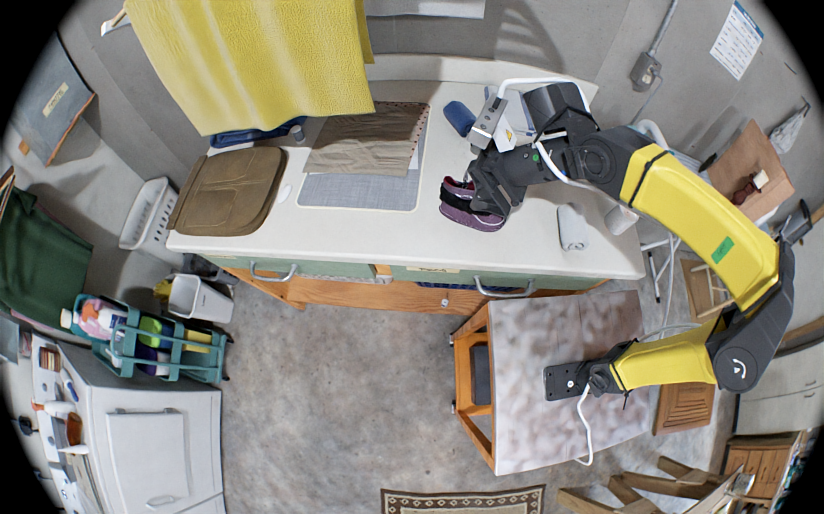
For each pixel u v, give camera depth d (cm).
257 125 36.5
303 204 52.2
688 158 61.3
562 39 48.0
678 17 23.3
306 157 57.3
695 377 17.2
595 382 36.2
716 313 125.3
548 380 45.1
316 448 110.0
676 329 125.0
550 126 26.0
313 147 57.5
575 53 50.9
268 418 114.4
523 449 41.3
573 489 96.8
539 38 49.8
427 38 55.4
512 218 50.6
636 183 18.6
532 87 64.4
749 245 9.3
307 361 126.0
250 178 51.9
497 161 32.7
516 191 35.8
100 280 78.1
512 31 49.8
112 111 50.9
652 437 101.6
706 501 29.2
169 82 24.0
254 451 106.8
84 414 27.9
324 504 98.0
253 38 22.1
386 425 115.3
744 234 9.8
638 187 18.5
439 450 110.5
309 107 35.1
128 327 58.1
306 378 122.9
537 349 48.2
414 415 117.0
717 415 95.5
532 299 51.8
